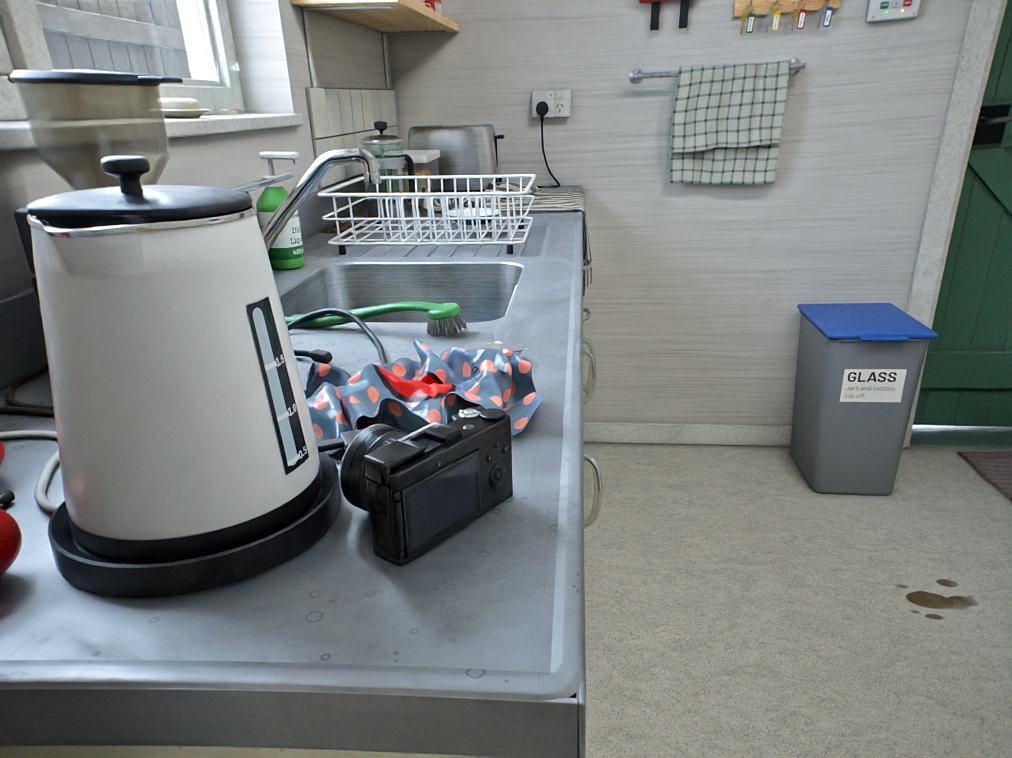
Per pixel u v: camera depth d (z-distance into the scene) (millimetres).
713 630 1795
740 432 2696
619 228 2495
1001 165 2472
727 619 1831
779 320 2553
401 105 2428
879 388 2229
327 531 523
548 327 970
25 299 826
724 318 2568
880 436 2287
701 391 2668
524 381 716
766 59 2286
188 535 462
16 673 407
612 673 1670
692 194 2436
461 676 387
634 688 1628
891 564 2033
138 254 417
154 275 422
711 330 2587
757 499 2355
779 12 2214
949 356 2693
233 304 450
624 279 2553
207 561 458
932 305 2493
